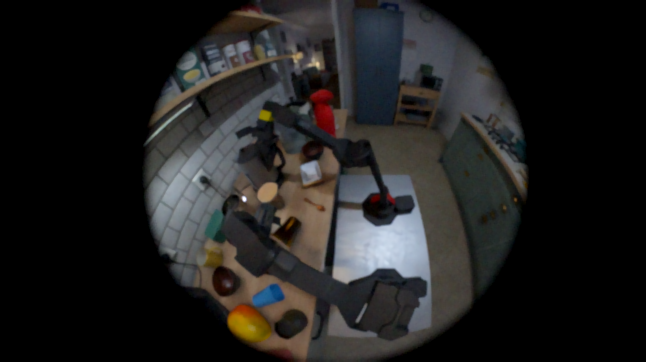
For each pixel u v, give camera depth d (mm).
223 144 550
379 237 585
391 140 2131
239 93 586
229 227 176
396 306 131
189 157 361
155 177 206
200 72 246
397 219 630
